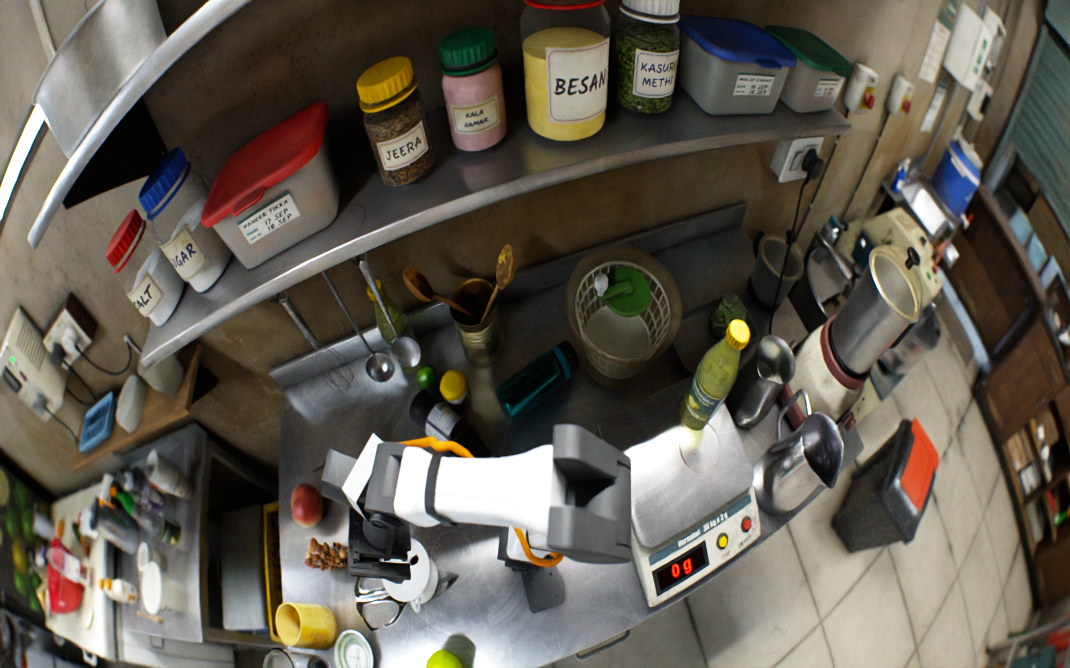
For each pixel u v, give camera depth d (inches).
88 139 5.14
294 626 20.13
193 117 14.26
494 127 17.77
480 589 24.57
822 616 43.97
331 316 30.63
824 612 44.22
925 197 48.93
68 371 15.25
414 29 18.10
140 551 21.02
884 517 37.83
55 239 9.49
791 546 51.29
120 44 5.44
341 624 22.70
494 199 17.83
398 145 15.65
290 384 33.27
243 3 6.94
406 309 33.71
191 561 24.76
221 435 35.00
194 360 23.62
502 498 12.41
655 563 22.79
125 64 6.12
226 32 12.52
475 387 32.70
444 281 33.12
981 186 49.15
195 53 11.99
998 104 37.60
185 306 15.43
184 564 24.40
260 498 49.22
